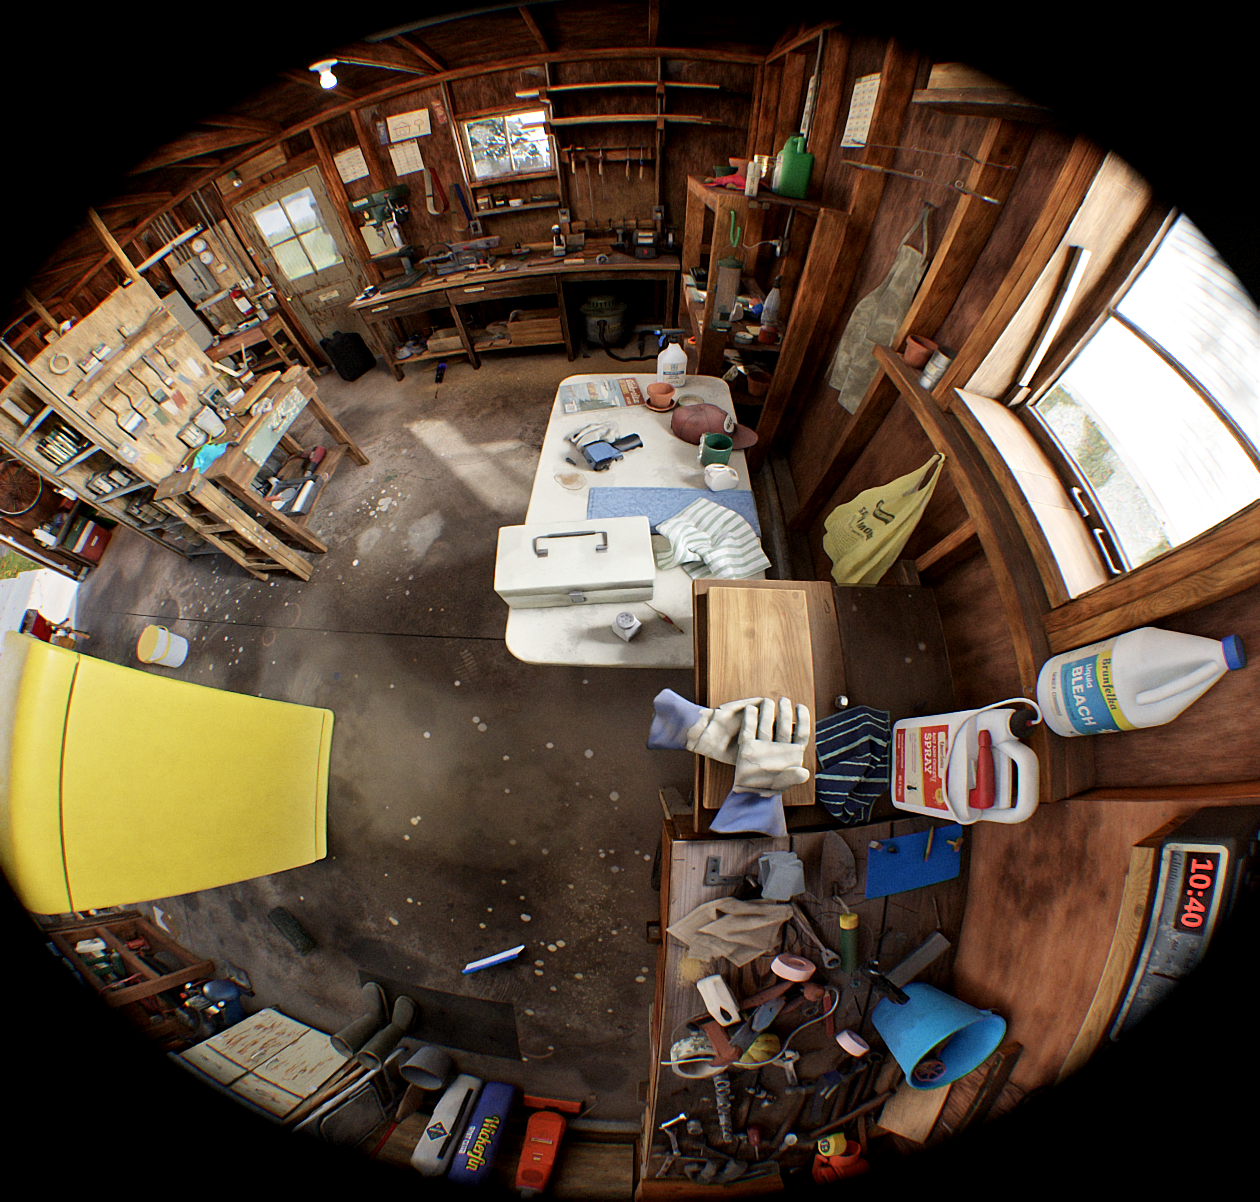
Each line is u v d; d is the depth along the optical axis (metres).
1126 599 0.306
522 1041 0.869
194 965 0.690
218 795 0.815
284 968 0.909
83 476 0.987
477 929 1.144
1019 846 0.395
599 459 1.063
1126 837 0.215
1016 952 0.280
